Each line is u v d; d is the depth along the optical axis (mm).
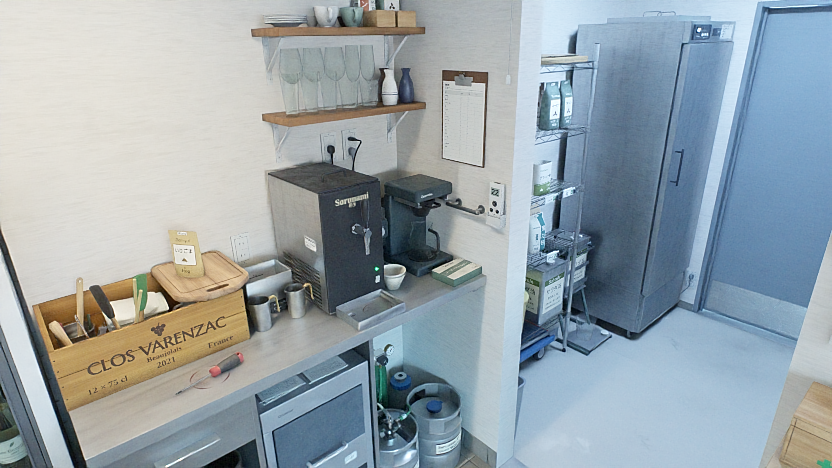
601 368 2955
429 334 2402
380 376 2247
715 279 3440
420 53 1965
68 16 1348
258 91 1747
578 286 3223
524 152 1785
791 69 2837
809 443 1091
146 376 1412
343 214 1636
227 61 1652
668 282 3243
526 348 2901
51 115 1380
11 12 1271
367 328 1649
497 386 2125
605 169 3039
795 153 2922
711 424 2517
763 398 2689
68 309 1523
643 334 3282
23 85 1324
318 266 1686
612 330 3333
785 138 2940
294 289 1740
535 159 3131
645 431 2481
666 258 3095
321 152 1979
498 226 1840
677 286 3444
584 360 3031
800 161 2914
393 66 2101
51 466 1312
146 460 1263
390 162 2228
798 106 2856
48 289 1485
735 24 2871
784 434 1313
